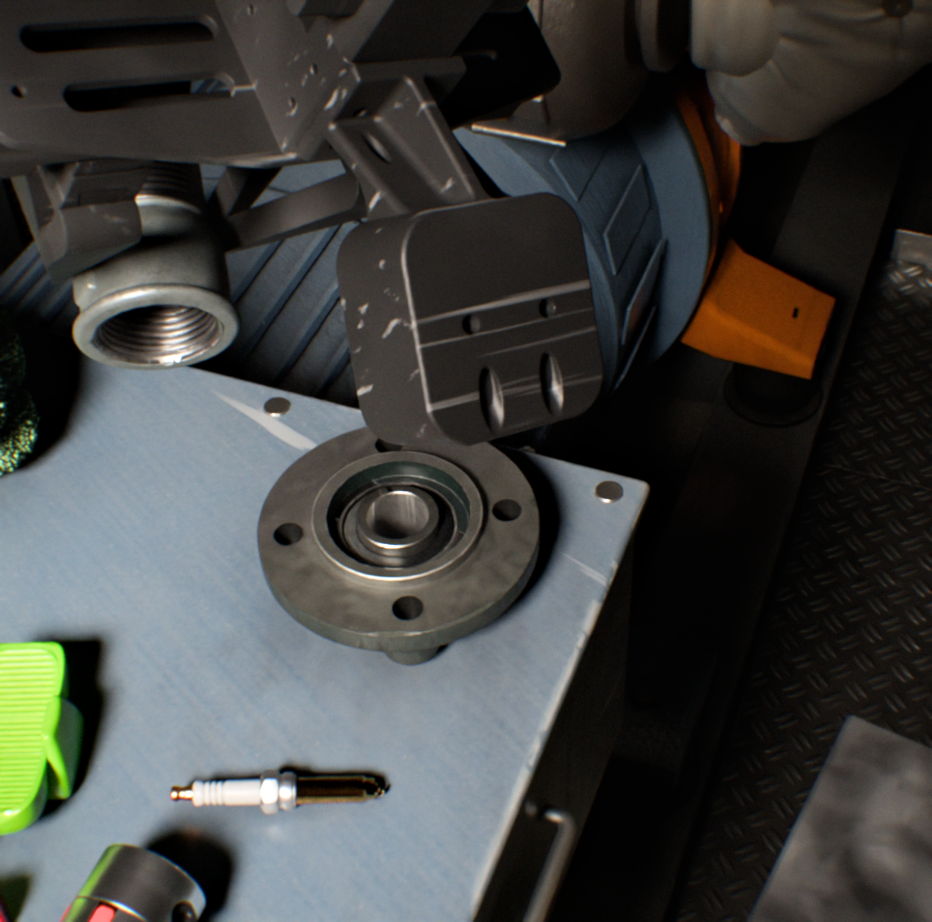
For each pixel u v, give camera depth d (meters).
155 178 0.424
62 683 0.580
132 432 0.711
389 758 0.582
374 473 0.643
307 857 0.554
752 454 1.664
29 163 0.326
